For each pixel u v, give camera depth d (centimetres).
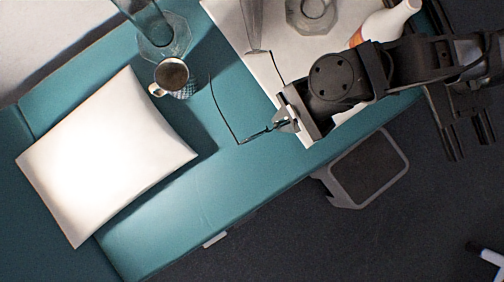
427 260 127.5
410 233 127.9
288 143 74.4
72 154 65.7
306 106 42.4
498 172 129.0
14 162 71.7
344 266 127.4
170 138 68.6
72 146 65.8
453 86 68.3
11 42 66.0
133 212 73.7
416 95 75.0
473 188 128.7
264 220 128.1
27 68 79.0
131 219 73.6
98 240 73.5
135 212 73.7
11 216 68.7
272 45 75.2
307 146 74.3
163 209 73.7
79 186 65.4
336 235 127.9
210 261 127.4
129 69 70.8
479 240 127.8
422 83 27.9
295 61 75.1
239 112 74.7
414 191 128.7
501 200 128.5
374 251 127.6
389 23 53.7
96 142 66.1
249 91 74.9
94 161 65.9
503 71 30.6
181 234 73.5
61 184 65.3
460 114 69.1
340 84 31.9
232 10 75.6
